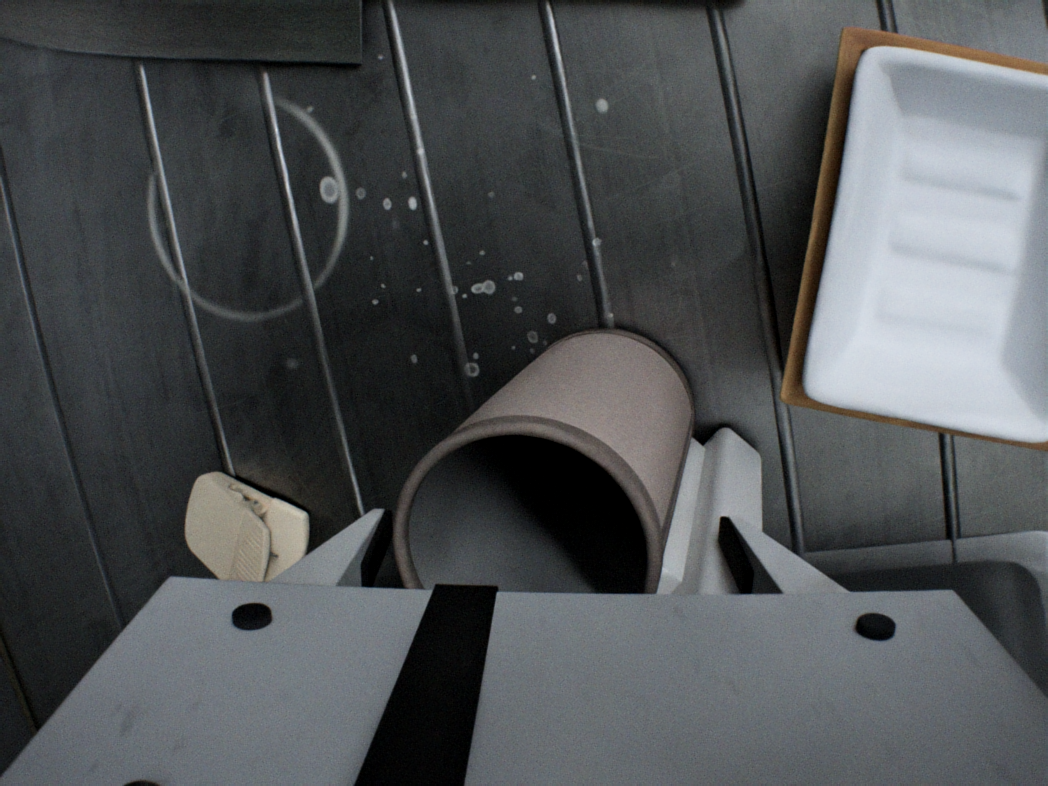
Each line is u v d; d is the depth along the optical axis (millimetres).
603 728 108
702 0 309
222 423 395
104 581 429
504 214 344
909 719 108
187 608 136
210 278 381
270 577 398
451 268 354
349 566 185
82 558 430
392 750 87
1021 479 317
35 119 387
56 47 366
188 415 399
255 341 382
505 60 331
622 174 330
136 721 106
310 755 102
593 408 236
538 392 243
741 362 334
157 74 367
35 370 412
